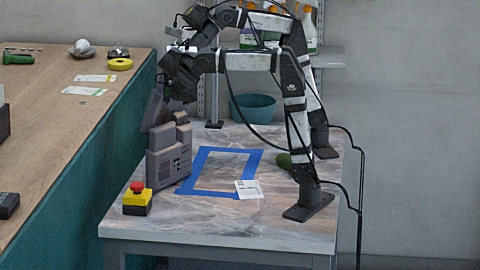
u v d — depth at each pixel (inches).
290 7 135.22
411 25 134.65
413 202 141.44
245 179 107.44
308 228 95.50
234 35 136.84
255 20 110.71
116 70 125.71
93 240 103.63
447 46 135.06
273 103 135.33
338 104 138.38
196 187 104.89
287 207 100.32
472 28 134.15
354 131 139.26
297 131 95.04
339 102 138.30
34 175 90.31
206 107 139.93
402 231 142.75
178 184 105.58
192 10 108.54
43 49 135.33
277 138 120.84
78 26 138.15
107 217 96.80
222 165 111.41
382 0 134.03
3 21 138.75
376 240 143.41
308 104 114.84
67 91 116.18
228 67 96.29
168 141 103.06
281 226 95.79
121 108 115.26
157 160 101.84
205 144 118.07
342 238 143.72
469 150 138.77
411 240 143.01
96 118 106.81
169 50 96.79
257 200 101.89
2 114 97.63
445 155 139.22
